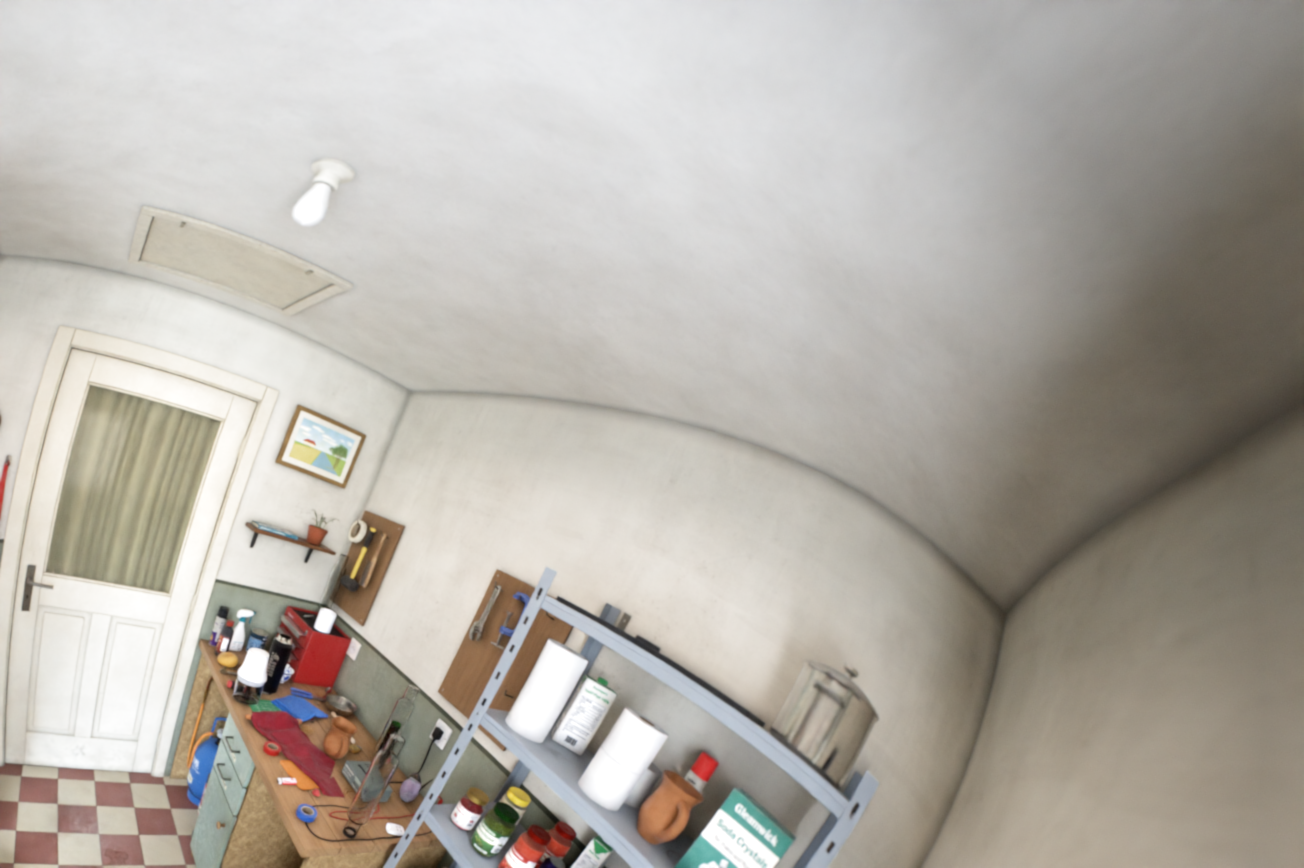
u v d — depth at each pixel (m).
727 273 0.323
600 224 0.411
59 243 0.968
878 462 0.388
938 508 0.255
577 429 1.296
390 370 1.836
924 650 0.433
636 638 0.848
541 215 0.468
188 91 0.238
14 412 1.450
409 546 2.006
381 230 0.725
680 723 1.022
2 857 1.785
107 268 1.243
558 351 0.998
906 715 0.490
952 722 0.347
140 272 1.274
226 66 0.170
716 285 0.376
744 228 0.185
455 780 1.676
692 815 0.968
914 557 0.427
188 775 2.596
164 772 2.715
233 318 1.587
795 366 0.404
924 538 0.380
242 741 1.775
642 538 1.125
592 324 0.771
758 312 0.356
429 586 1.882
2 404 1.408
